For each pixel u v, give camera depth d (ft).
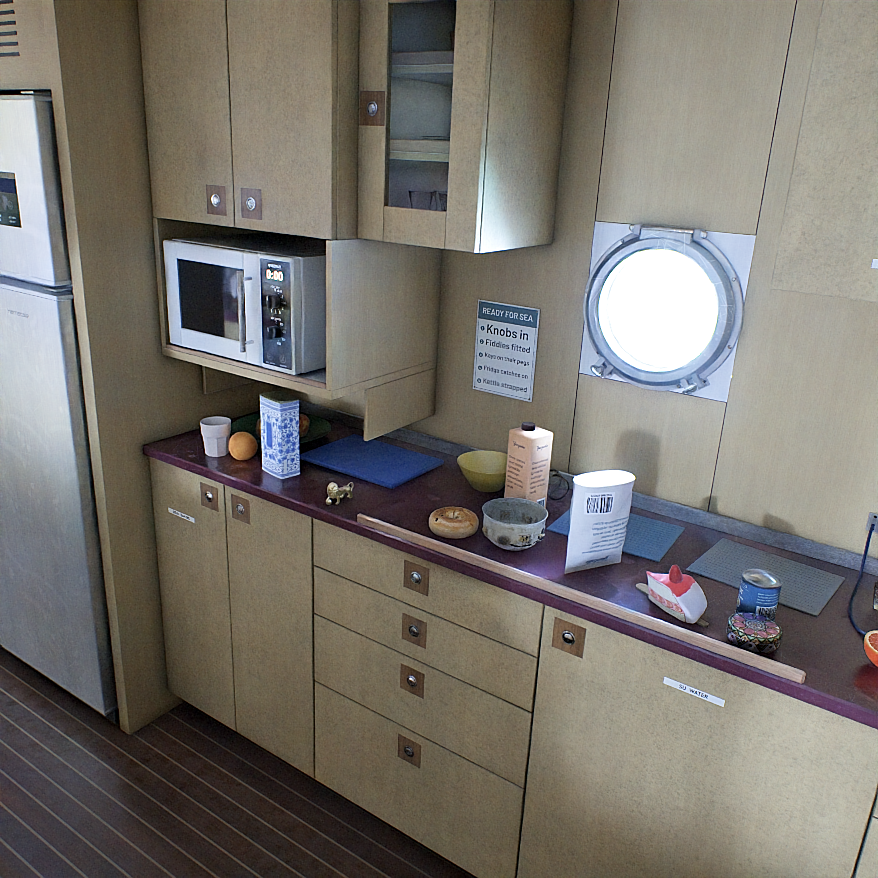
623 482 5.165
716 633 4.745
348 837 6.882
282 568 6.640
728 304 5.556
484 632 5.558
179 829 6.880
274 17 5.529
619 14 5.582
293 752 7.215
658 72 5.532
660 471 6.274
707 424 5.965
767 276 5.466
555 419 6.691
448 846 6.341
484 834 6.072
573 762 5.401
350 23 5.410
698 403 5.964
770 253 5.419
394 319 6.564
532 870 5.880
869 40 3.862
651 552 5.663
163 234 6.861
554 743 5.454
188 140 6.317
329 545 6.239
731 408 5.834
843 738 4.300
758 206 5.387
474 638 5.625
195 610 7.533
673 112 5.543
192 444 7.311
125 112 6.404
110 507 7.139
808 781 4.476
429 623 5.838
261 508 6.597
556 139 5.963
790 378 5.549
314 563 6.394
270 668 7.090
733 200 5.467
